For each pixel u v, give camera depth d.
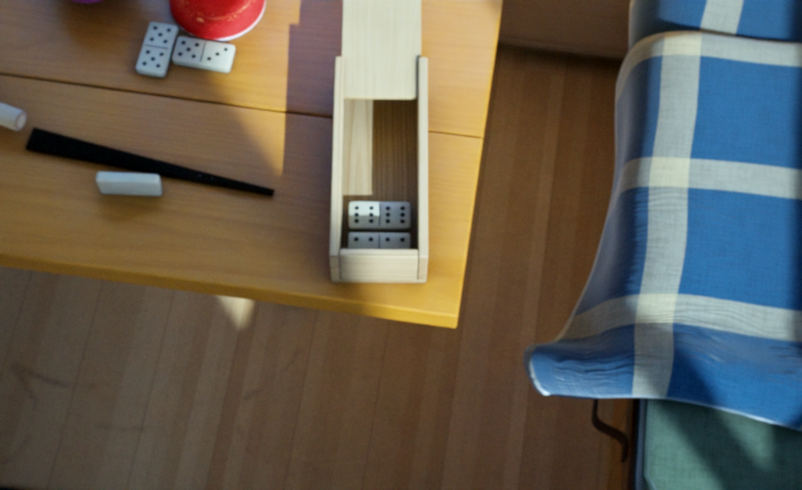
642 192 1.439
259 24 1.185
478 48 1.176
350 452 1.798
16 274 1.902
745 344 1.346
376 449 1.799
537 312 1.882
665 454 1.324
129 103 1.151
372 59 1.117
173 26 1.174
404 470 1.788
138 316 1.877
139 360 1.850
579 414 1.821
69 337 1.864
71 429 1.809
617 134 1.592
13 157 1.129
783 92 1.474
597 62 2.052
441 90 1.158
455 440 1.805
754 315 1.366
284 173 1.124
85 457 1.794
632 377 1.346
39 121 1.144
